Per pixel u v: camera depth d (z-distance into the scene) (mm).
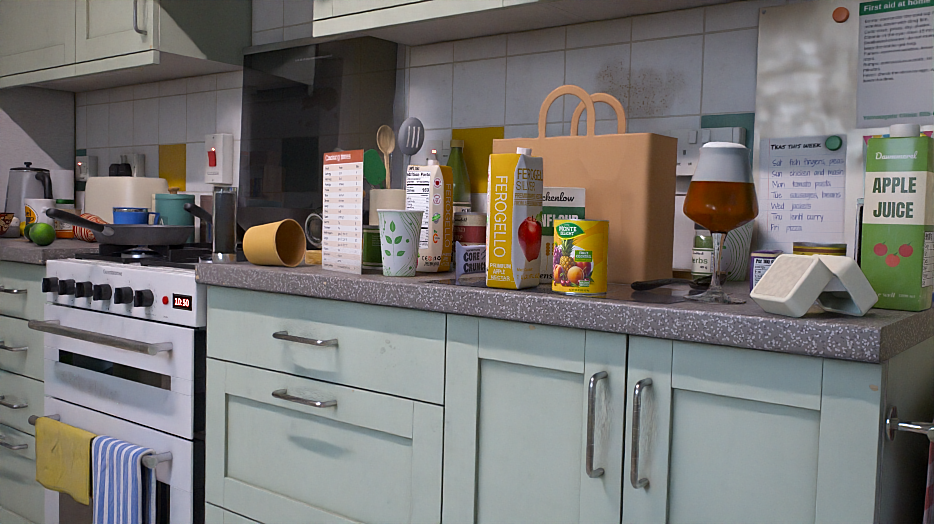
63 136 3033
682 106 1631
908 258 1045
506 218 1194
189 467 1649
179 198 2291
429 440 1298
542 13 1693
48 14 2543
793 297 936
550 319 1126
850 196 1441
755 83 1543
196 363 1658
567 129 1791
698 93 1610
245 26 2411
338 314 1415
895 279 1056
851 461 922
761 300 979
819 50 1465
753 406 995
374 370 1367
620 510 1100
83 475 1772
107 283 1829
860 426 915
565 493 1159
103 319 1832
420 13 1626
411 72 2057
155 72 2561
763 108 1527
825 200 1466
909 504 1051
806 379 949
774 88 1514
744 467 1004
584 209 1312
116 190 2438
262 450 1562
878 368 903
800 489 964
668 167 1387
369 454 1390
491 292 1186
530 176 1198
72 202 2639
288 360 1497
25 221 2525
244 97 2458
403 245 1396
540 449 1182
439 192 1504
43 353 2060
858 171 1432
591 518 1125
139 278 1750
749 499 1001
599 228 1155
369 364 1373
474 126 1945
